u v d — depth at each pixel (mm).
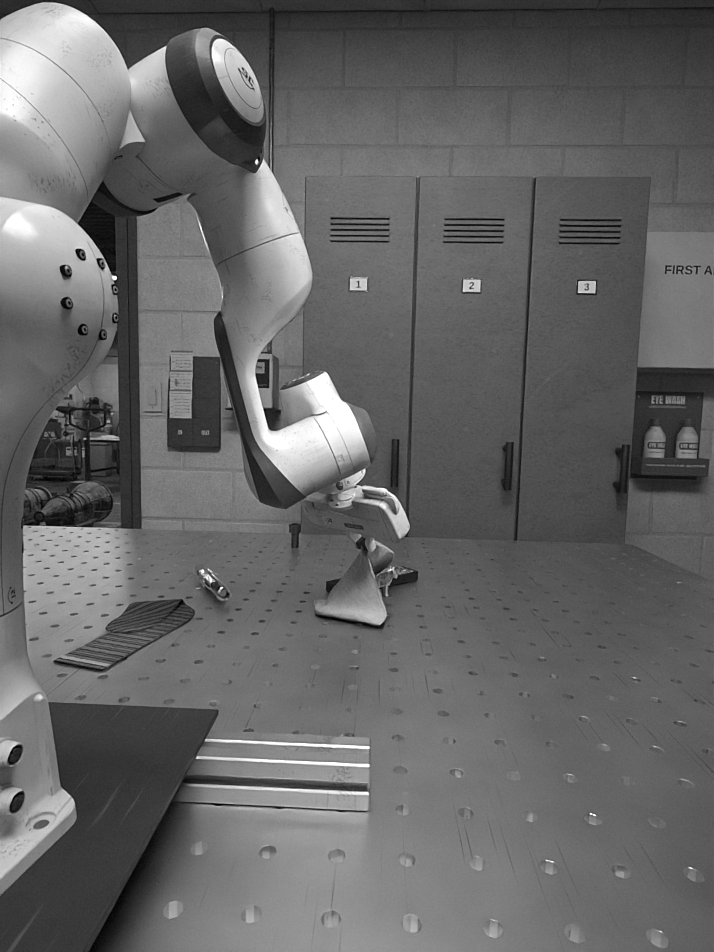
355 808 430
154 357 2087
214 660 699
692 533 2059
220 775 433
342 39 1949
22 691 342
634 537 2070
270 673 666
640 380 2014
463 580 1090
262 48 1962
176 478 2128
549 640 790
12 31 373
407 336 1580
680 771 492
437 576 1115
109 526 5022
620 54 1912
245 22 1957
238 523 2134
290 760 431
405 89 1957
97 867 316
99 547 1300
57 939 272
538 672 685
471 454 1604
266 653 724
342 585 915
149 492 2138
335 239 1561
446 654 733
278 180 2004
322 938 324
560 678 670
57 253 277
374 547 913
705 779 481
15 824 334
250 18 1955
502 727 557
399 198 1545
